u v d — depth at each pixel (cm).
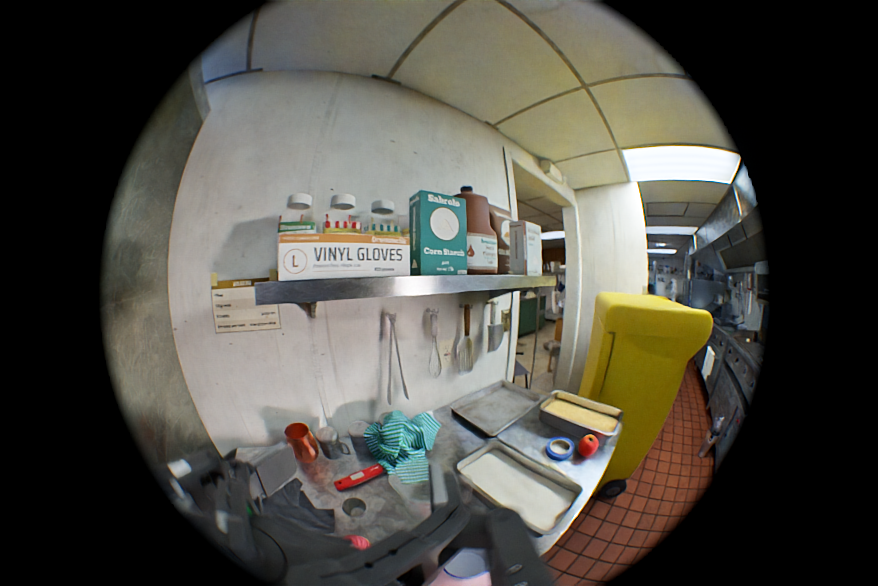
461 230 48.7
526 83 50.8
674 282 344.0
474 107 73.1
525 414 67.6
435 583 9.7
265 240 43.4
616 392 69.7
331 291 31.4
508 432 58.9
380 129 57.6
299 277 29.2
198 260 31.0
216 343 35.4
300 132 43.1
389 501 32.9
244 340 41.1
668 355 51.6
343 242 33.0
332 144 49.8
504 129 88.9
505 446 46.0
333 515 24.9
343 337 58.1
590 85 37.9
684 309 46.1
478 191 84.1
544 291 596.0
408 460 47.1
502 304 96.9
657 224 171.5
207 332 33.7
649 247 329.3
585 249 155.0
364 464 45.0
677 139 30.9
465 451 52.1
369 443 49.1
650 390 56.6
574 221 156.3
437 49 38.2
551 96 54.6
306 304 51.4
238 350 39.8
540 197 188.2
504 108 71.1
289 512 20.5
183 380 23.5
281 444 7.9
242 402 39.1
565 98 52.7
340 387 57.8
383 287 36.4
